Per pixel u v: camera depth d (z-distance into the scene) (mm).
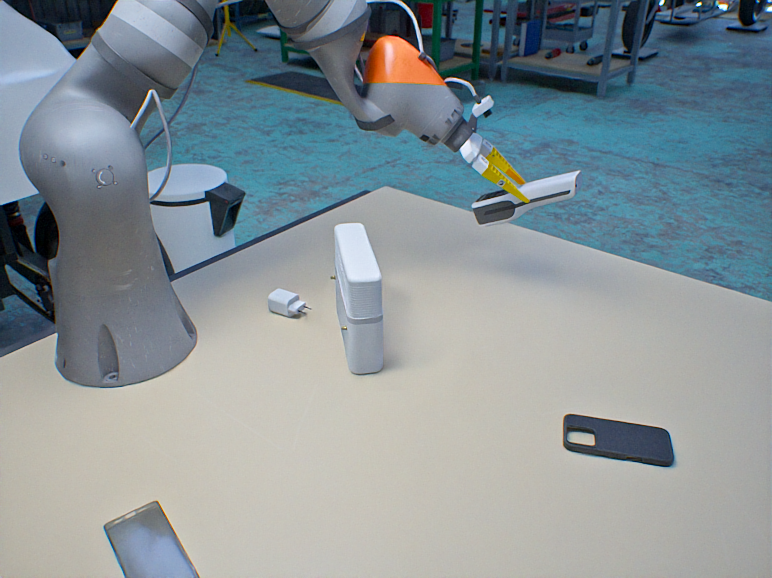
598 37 8184
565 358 1193
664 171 4131
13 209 2230
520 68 6013
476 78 6111
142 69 994
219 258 1532
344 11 1085
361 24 1106
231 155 4381
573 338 1248
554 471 957
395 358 1192
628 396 1102
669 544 850
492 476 948
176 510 895
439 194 3805
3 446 1000
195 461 972
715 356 1200
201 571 814
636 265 1500
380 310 1099
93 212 979
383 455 983
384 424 1041
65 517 885
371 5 7571
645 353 1207
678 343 1235
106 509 897
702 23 9072
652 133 4807
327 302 1358
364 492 922
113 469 959
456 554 835
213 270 1476
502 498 913
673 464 970
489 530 867
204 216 2304
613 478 946
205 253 2365
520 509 897
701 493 923
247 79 6246
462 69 5909
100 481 940
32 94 1699
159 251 1136
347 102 1201
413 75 1189
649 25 7156
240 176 4047
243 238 3302
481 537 857
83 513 891
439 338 1247
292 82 6108
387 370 1161
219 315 1315
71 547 845
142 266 1087
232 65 6772
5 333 2573
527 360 1188
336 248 1223
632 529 870
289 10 1058
